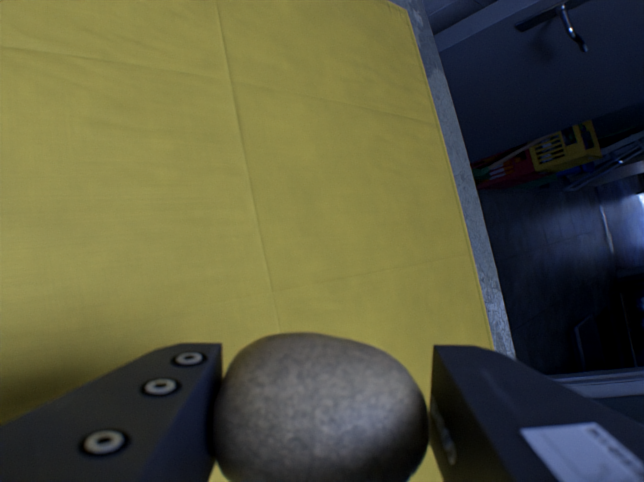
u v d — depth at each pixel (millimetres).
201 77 324
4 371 202
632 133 3489
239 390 94
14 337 209
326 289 364
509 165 2541
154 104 293
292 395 90
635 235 6144
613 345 4145
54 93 247
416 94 534
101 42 274
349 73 450
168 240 280
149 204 276
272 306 324
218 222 308
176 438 79
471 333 501
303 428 87
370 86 471
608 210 5157
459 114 1346
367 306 392
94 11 274
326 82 422
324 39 435
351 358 98
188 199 296
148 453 67
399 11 557
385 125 473
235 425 90
